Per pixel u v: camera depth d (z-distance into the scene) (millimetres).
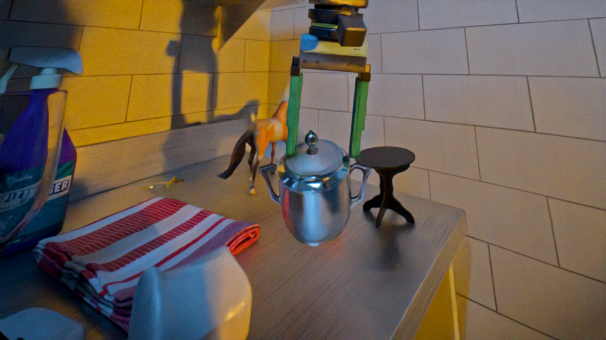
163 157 666
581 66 509
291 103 356
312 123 824
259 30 960
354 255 379
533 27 559
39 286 338
